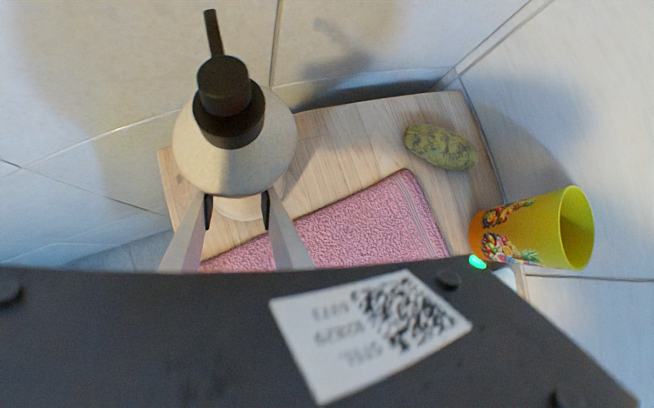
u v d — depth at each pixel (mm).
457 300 52
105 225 555
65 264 825
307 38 206
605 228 196
